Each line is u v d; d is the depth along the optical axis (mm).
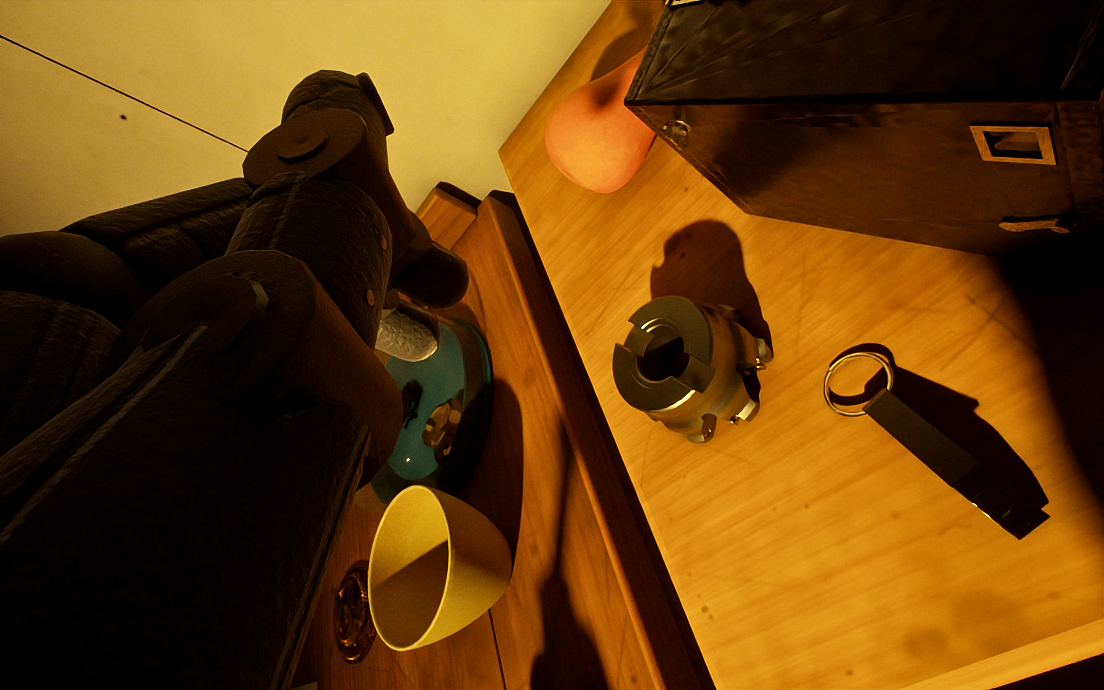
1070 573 173
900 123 151
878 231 234
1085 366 183
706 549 262
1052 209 159
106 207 464
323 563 53
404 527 399
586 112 319
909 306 226
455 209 532
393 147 495
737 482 260
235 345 51
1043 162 139
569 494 362
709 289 300
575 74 451
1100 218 153
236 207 85
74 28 370
